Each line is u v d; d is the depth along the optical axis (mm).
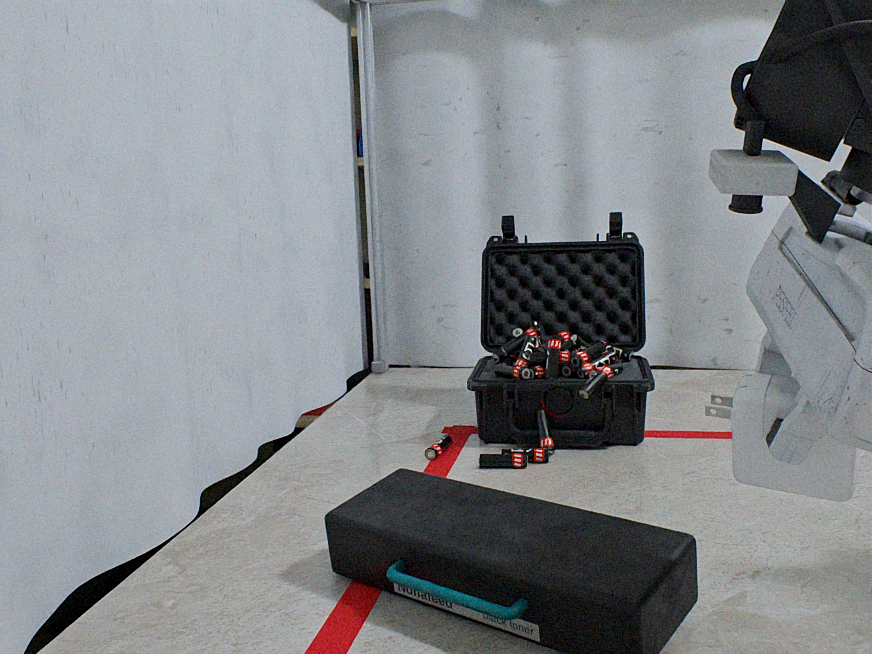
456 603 545
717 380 1202
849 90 398
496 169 1298
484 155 1303
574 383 921
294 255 1079
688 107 1220
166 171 740
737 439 485
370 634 561
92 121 639
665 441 939
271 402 995
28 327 581
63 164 614
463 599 541
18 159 571
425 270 1344
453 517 608
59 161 611
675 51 1213
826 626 548
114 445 670
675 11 1204
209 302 840
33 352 587
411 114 1307
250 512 780
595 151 1256
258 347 971
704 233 1244
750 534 691
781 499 761
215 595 623
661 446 922
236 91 910
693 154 1229
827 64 402
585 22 1229
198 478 822
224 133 858
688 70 1211
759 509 741
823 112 405
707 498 771
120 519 679
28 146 583
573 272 1079
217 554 693
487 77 1278
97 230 646
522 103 1264
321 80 1144
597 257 1088
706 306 1262
